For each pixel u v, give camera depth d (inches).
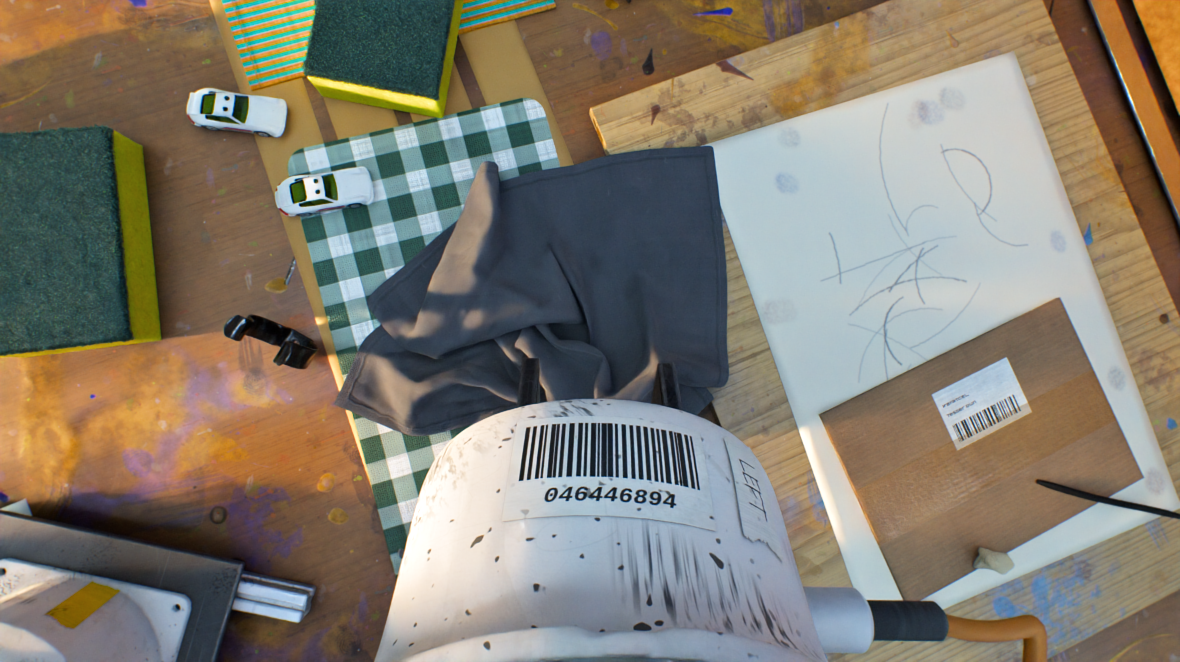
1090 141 20.99
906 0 20.62
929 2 20.70
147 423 17.63
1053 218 20.61
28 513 17.13
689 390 19.01
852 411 19.23
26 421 17.30
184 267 18.03
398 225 18.70
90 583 15.79
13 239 16.12
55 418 17.38
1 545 16.08
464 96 19.26
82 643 14.01
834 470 19.19
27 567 15.93
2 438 17.20
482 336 17.70
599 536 3.68
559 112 19.56
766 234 19.49
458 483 4.28
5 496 17.11
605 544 3.64
